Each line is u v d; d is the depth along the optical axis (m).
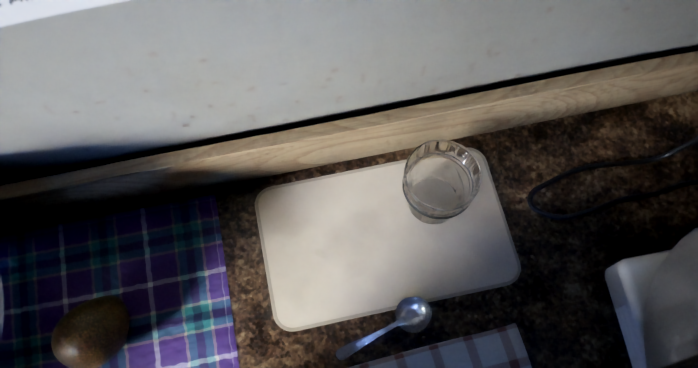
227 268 0.768
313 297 0.751
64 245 0.778
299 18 0.568
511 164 0.816
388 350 0.731
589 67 0.791
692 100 0.849
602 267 0.766
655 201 0.796
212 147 0.728
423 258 0.767
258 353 0.731
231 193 0.803
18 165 0.711
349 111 0.761
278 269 0.763
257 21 0.559
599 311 0.746
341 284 0.756
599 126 0.835
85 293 0.756
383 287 0.755
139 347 0.733
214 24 0.550
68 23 0.508
